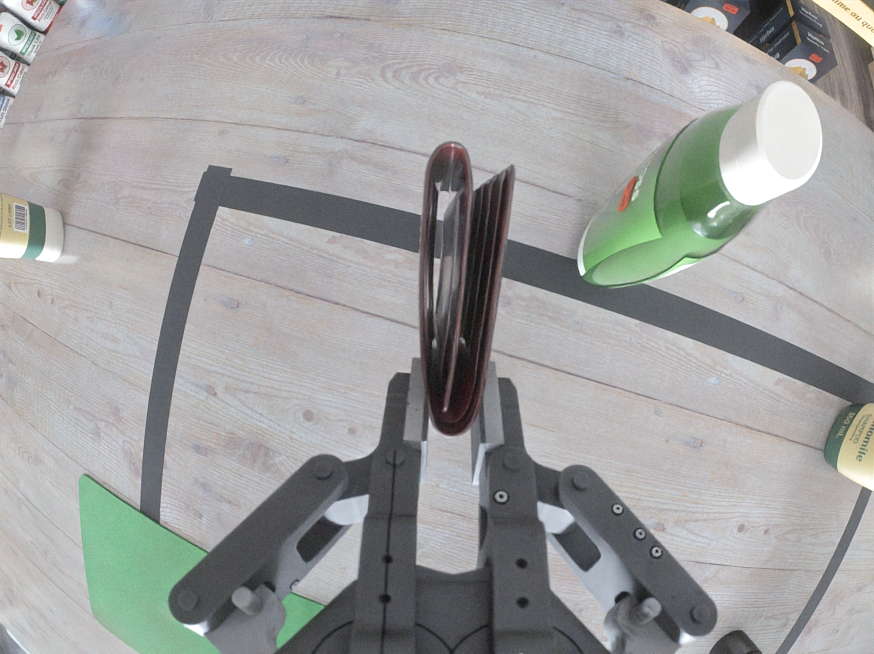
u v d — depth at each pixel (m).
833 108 0.273
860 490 0.280
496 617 0.070
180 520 0.336
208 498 0.332
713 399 0.296
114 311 0.337
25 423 0.357
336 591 0.324
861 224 0.276
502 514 0.094
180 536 0.336
